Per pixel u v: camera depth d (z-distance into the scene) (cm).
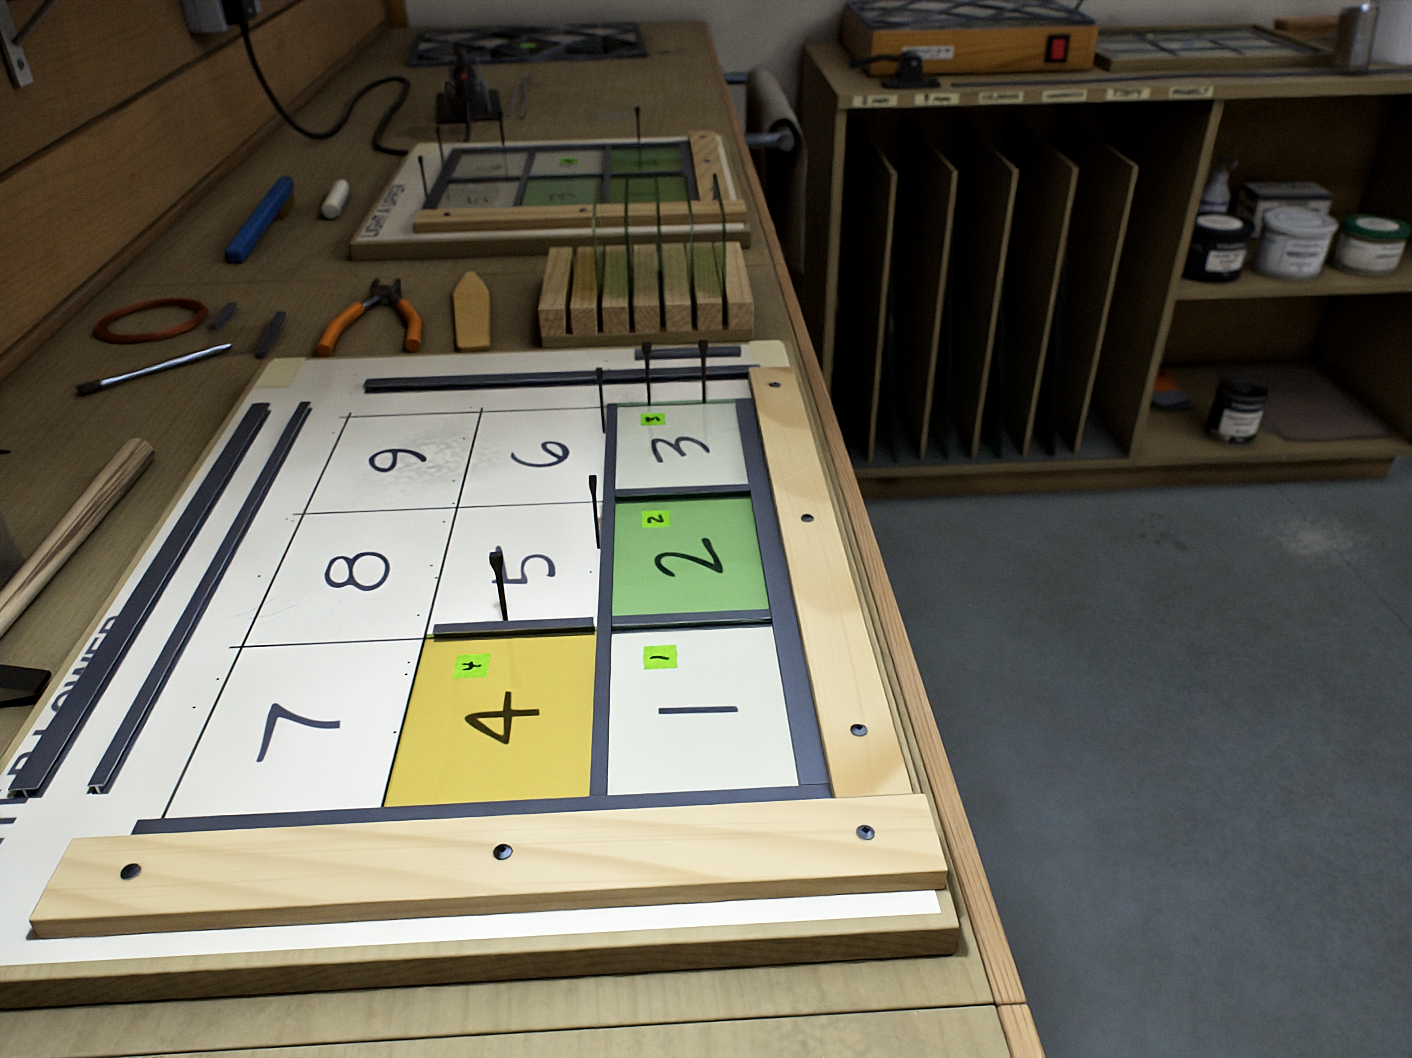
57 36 92.7
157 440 74.3
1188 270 210.2
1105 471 232.1
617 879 39.9
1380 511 226.0
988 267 208.9
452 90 158.0
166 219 112.0
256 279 99.5
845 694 48.0
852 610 52.9
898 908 40.1
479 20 212.8
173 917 39.2
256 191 122.3
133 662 52.2
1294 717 176.1
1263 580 206.8
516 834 41.7
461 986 39.7
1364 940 141.8
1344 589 204.1
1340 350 251.6
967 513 227.6
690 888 39.9
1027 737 173.2
